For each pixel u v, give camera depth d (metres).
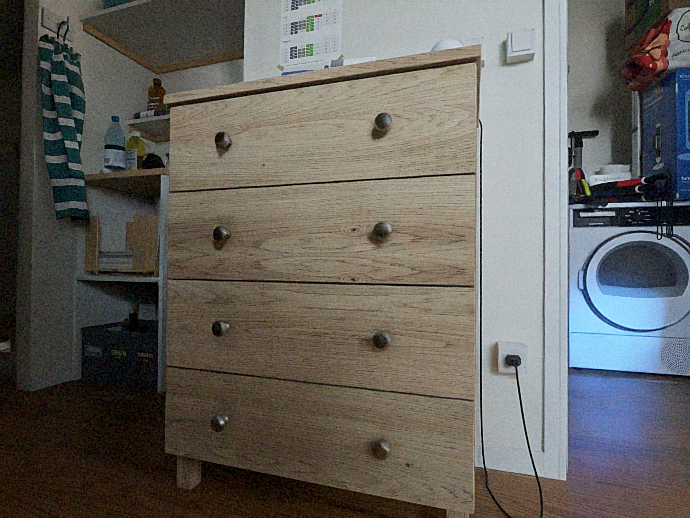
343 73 0.743
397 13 1.104
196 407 0.849
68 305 1.705
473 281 0.673
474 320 0.671
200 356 0.848
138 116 1.976
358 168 0.742
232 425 0.820
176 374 0.868
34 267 1.571
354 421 0.736
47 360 1.620
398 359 0.711
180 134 0.876
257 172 0.811
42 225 1.600
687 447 1.116
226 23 1.758
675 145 1.765
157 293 2.147
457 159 0.685
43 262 1.604
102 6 1.852
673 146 1.778
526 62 0.995
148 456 1.041
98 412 1.343
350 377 0.740
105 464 0.996
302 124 0.781
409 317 0.706
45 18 1.588
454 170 0.686
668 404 1.468
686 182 1.748
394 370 0.713
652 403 1.479
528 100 0.992
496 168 1.014
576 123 2.488
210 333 0.841
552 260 0.958
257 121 0.813
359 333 0.736
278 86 0.789
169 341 0.875
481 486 0.915
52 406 1.392
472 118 0.678
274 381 0.790
